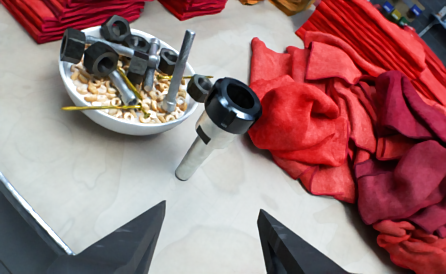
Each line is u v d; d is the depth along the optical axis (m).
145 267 0.111
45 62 0.304
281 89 0.347
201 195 0.312
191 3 0.495
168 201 0.286
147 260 0.114
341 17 0.776
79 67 0.268
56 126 0.267
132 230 0.105
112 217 0.246
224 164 0.359
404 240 0.379
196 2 0.516
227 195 0.332
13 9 0.308
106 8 0.353
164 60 0.311
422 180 0.367
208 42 0.529
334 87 0.506
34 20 0.291
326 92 0.521
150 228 0.111
